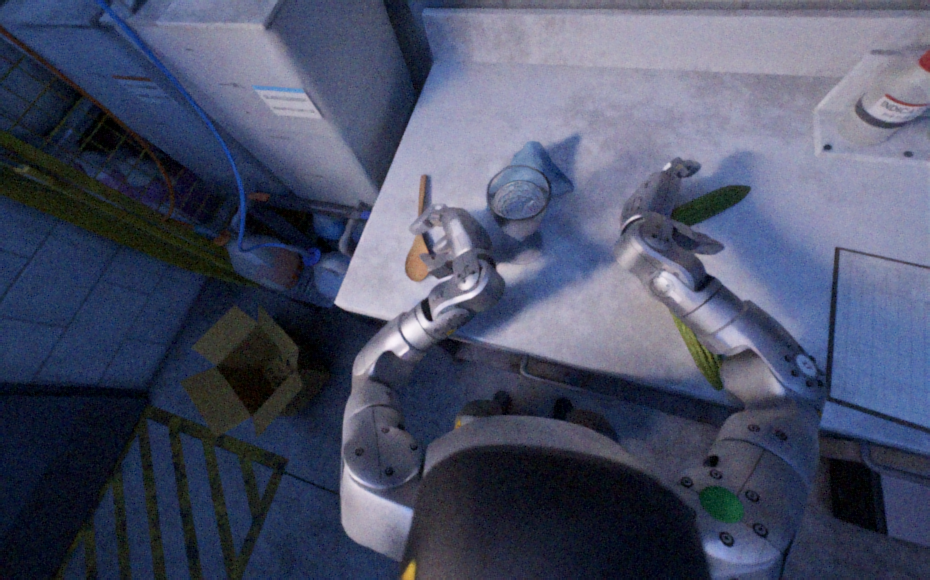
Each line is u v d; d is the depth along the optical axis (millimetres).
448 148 687
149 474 1468
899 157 523
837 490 1056
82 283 1325
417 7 711
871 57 486
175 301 1665
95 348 1403
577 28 642
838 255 495
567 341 516
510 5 659
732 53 611
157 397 1594
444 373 1421
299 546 1278
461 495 116
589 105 669
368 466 287
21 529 1251
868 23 524
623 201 584
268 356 1523
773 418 299
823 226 516
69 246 1270
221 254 1169
